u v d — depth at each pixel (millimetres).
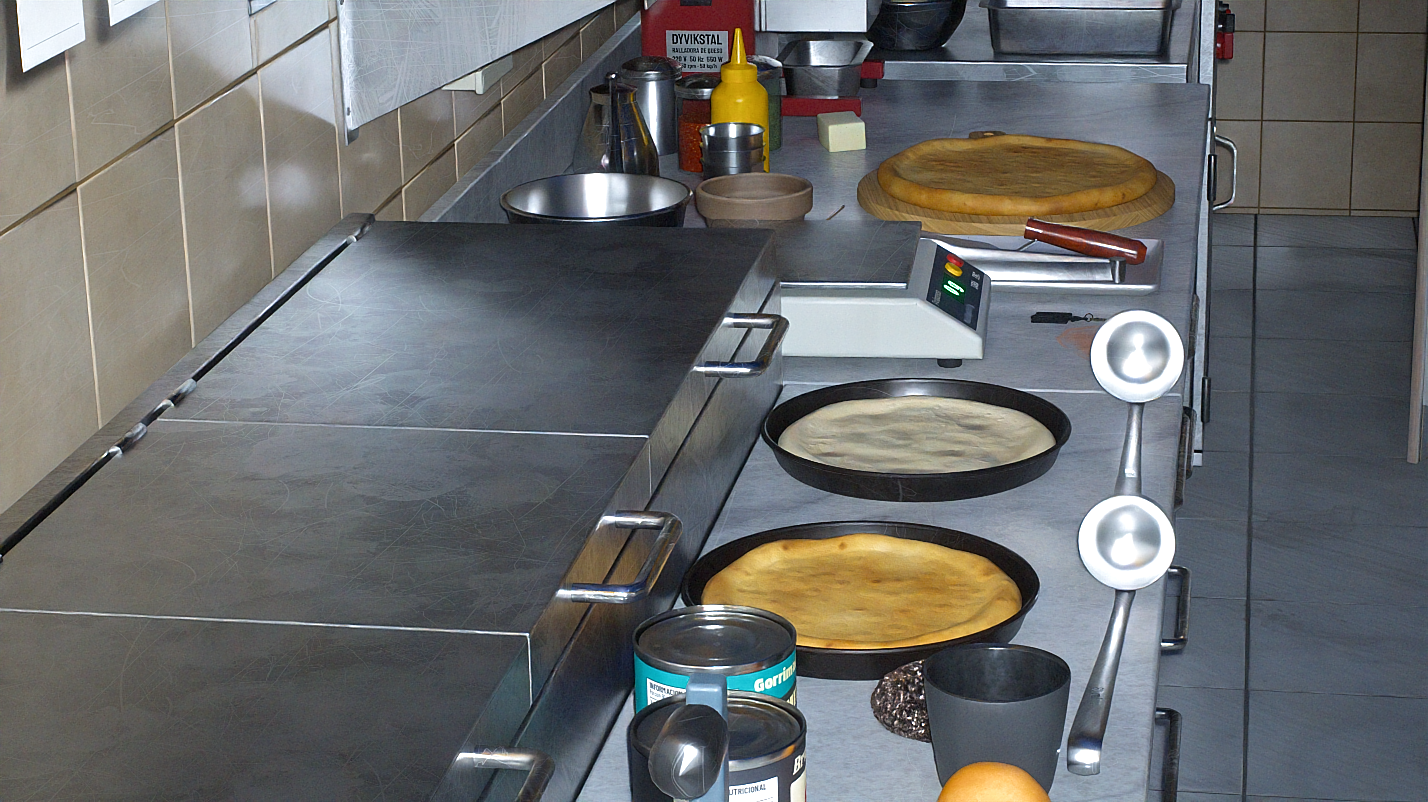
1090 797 1820
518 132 3207
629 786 1851
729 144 3128
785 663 1798
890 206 3144
